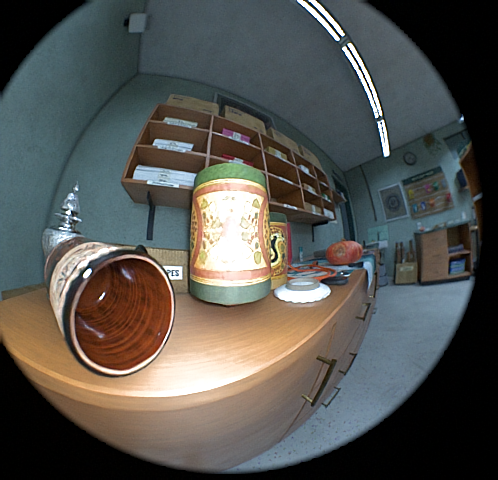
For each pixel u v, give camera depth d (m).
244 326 0.134
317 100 0.990
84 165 0.429
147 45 0.394
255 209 0.182
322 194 0.901
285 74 0.782
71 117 0.266
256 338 0.105
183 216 0.643
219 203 0.177
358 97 0.674
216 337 0.110
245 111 1.079
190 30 0.355
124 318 0.094
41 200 0.224
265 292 0.166
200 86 0.944
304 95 0.983
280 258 0.306
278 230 0.321
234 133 0.607
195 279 0.173
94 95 0.347
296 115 1.323
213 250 0.165
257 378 0.055
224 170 0.188
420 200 0.667
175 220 0.622
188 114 0.545
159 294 0.110
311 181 0.924
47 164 0.222
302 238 0.999
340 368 0.157
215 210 0.177
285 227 0.339
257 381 0.054
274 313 0.162
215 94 0.957
